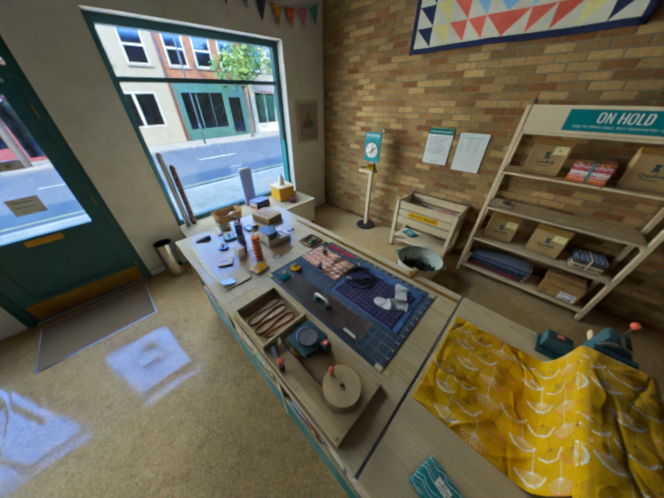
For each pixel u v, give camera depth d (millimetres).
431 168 2883
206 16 2197
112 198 2243
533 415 776
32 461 1341
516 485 637
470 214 2777
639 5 1415
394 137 3062
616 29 1542
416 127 2803
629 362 760
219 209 3036
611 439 579
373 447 723
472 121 2370
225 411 1567
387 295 1273
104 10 1761
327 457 1103
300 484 1257
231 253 1662
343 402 779
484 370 916
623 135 1511
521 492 625
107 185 2176
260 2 2444
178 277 2789
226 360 1881
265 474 1294
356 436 744
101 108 1944
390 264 1519
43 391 1683
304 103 3392
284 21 2731
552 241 2114
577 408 657
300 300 1257
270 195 3790
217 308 1995
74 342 2035
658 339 1950
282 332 1035
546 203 2217
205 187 5740
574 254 2053
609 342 801
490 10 1908
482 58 2108
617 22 1500
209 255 1645
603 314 2195
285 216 2177
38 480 1271
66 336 2089
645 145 1659
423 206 3032
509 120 2158
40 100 1706
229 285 1364
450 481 640
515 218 2288
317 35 3112
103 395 1659
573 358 811
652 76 1519
